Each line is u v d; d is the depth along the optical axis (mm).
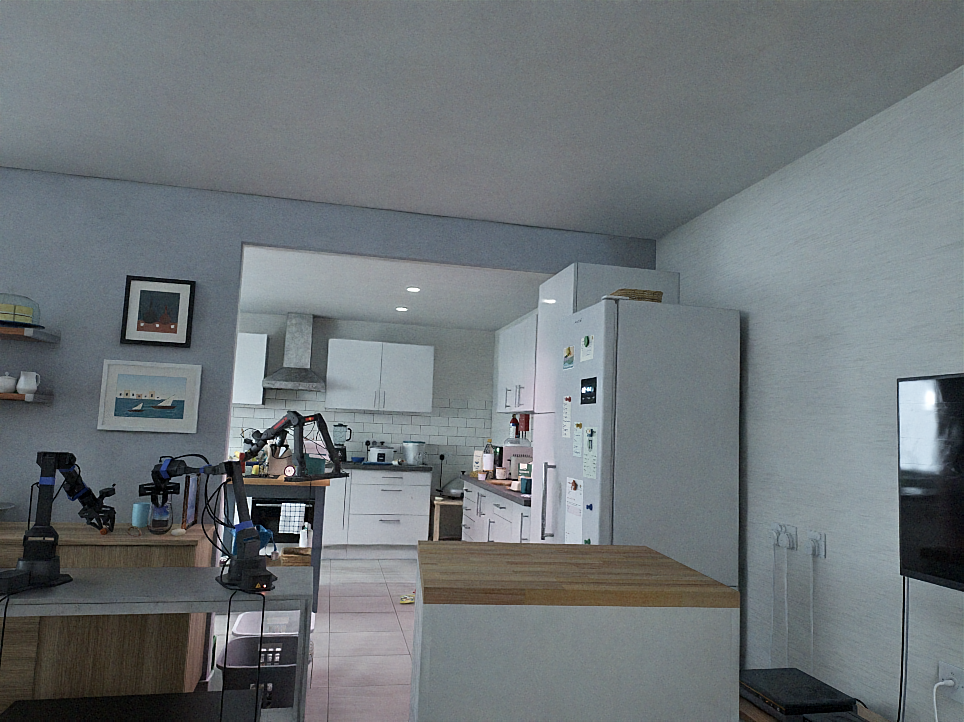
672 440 2773
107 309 3161
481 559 1911
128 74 2225
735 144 2552
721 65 2019
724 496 2803
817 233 2521
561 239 3696
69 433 3082
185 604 2249
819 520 2415
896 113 2191
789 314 2648
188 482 2991
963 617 1851
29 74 2253
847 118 2312
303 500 6488
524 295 5535
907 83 2074
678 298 3511
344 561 6436
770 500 2689
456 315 6648
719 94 2189
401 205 3421
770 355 2748
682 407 2796
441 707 1531
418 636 1717
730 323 2879
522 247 3642
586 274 3409
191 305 3220
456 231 3568
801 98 2191
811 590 2396
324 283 5404
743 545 2843
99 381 3128
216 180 3178
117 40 2026
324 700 3182
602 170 2857
